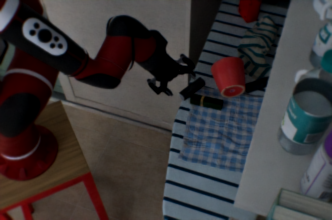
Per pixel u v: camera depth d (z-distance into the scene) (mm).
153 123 2237
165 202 1200
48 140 1475
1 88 1152
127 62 1101
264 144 824
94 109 2314
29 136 1291
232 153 1280
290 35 976
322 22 997
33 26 939
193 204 1196
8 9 906
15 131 1181
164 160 2246
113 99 2187
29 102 1147
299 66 927
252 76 1435
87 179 1470
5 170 1407
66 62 1002
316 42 879
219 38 1532
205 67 1461
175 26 1589
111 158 2254
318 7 999
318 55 888
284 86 898
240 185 778
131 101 2144
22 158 1361
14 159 1359
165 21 1596
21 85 1146
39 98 1167
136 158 2253
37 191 1384
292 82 904
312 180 708
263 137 832
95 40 1833
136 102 2136
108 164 2235
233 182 1231
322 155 650
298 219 478
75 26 1800
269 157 808
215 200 1202
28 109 1149
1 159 1385
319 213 492
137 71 1917
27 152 1349
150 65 1190
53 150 1451
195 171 1251
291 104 722
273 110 866
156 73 1230
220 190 1218
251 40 1433
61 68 1015
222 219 1173
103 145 2296
